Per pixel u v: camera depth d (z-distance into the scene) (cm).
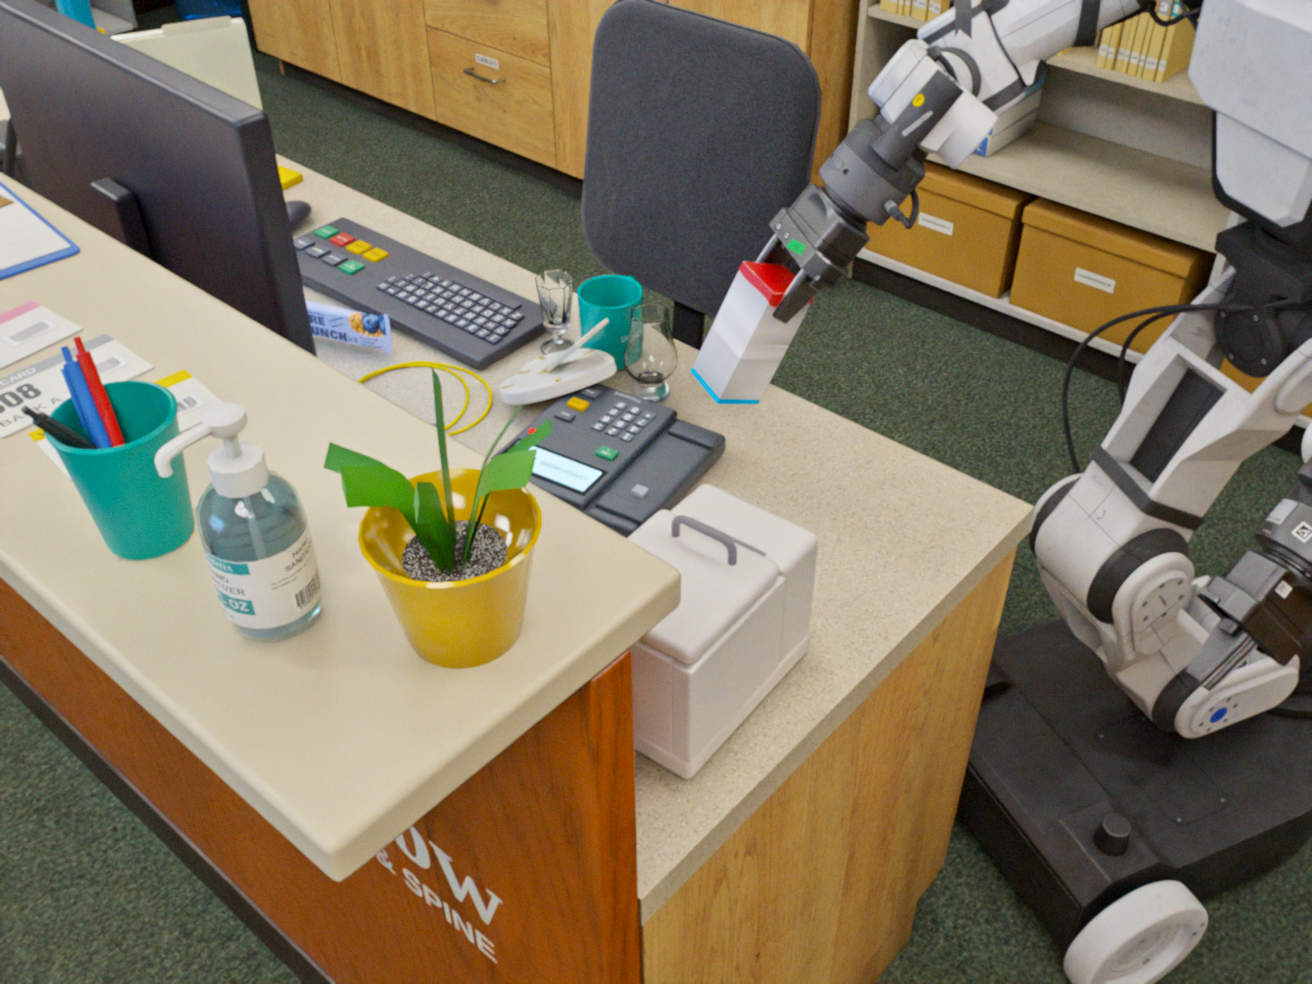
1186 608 193.8
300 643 79.4
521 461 67.6
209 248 127.9
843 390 288.8
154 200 131.7
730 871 115.0
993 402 285.1
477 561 76.1
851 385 290.4
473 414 153.8
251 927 182.1
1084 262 277.1
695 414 153.7
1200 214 264.8
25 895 188.0
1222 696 175.7
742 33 179.9
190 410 98.3
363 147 390.1
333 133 398.1
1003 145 289.5
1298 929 183.4
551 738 89.2
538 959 112.3
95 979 177.7
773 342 138.4
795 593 113.9
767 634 112.2
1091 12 141.6
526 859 103.0
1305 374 140.2
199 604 82.1
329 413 98.4
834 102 297.8
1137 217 263.8
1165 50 243.3
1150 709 179.7
